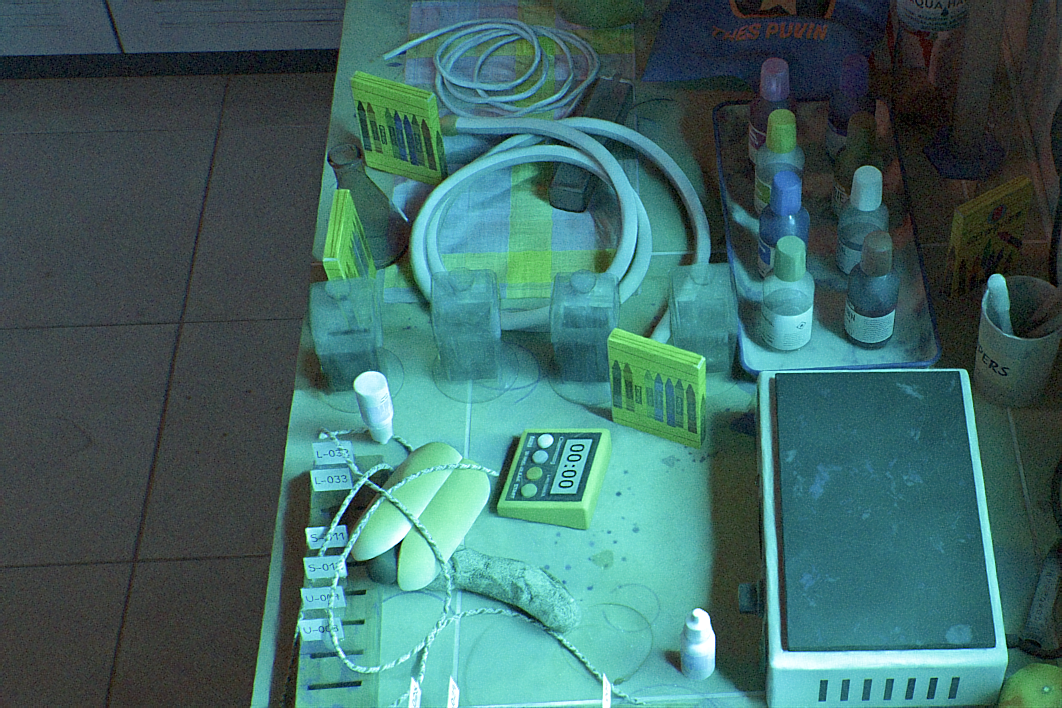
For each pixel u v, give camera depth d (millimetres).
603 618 1192
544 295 1376
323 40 2715
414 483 1154
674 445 1289
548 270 1394
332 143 1480
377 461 1236
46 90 2788
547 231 1422
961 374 1259
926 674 1113
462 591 1201
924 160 1496
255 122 2761
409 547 1123
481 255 1402
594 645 1178
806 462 1192
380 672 1158
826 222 1441
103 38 2678
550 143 1488
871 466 1192
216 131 2744
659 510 1251
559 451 1254
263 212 2635
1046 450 1300
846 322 1344
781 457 1194
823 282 1398
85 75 2805
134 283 2533
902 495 1178
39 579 2207
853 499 1174
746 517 1250
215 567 2229
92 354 2445
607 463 1269
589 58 1553
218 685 2121
